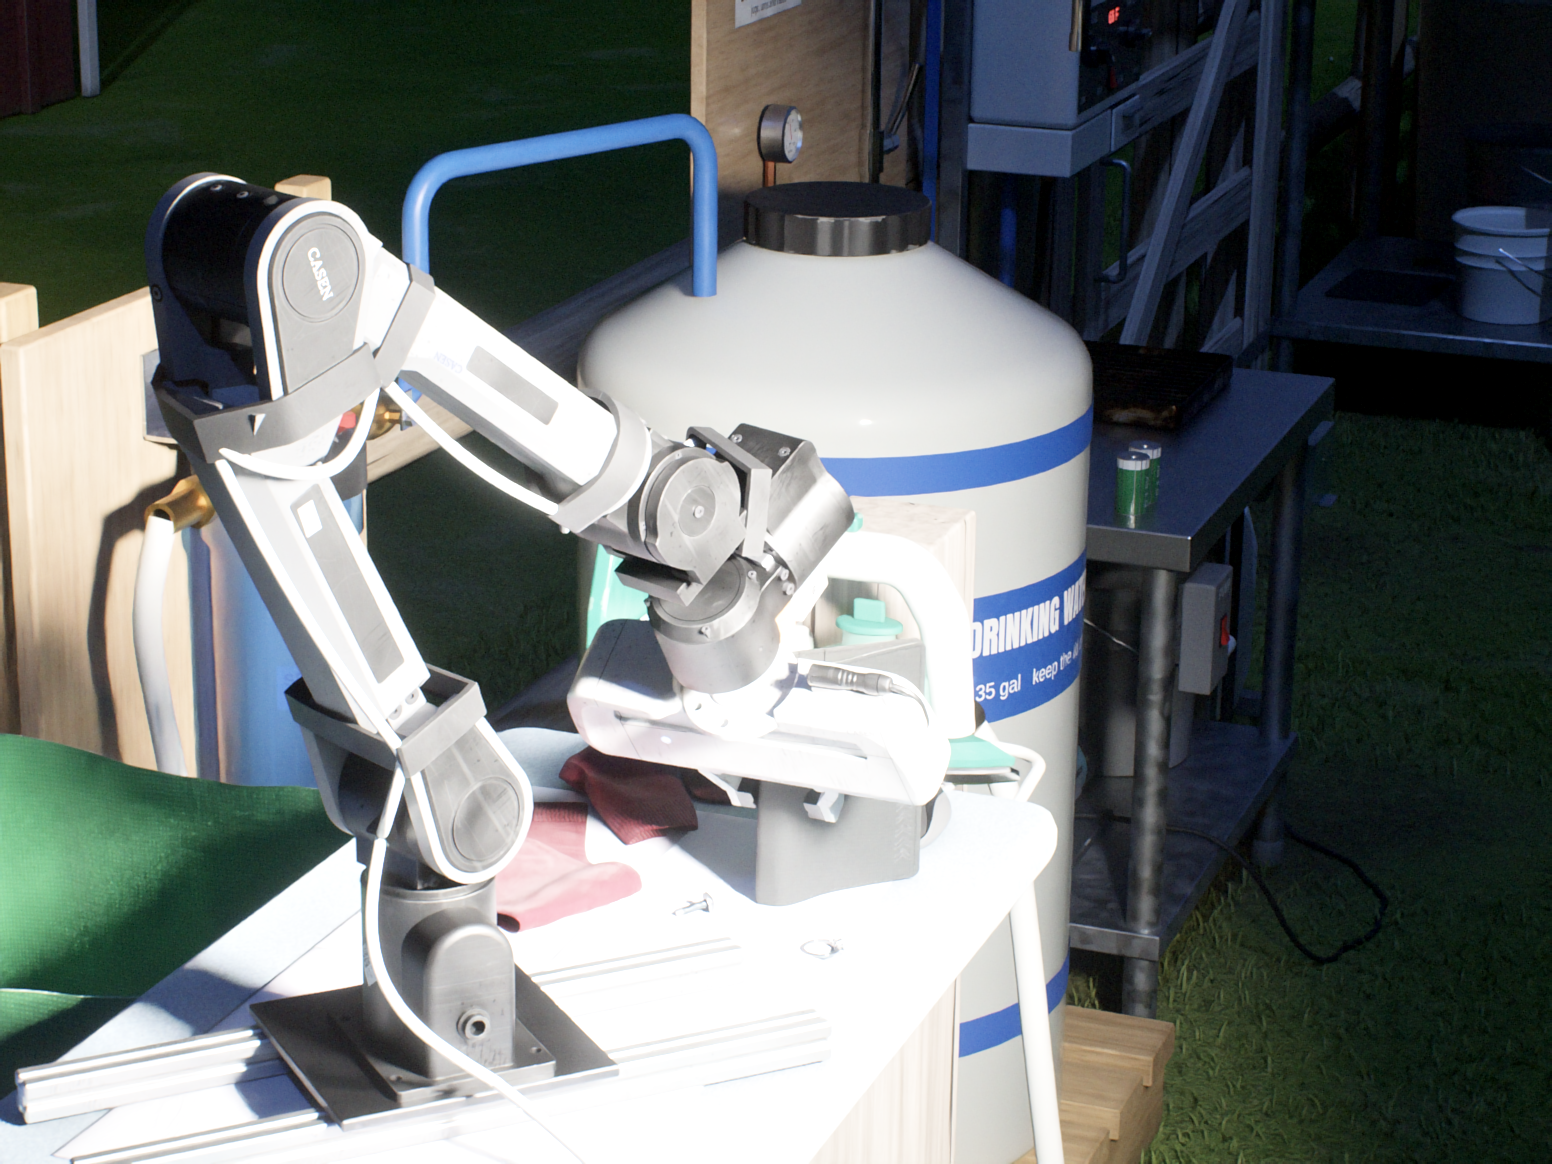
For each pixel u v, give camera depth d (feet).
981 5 13.827
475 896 5.159
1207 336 19.756
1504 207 20.380
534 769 6.671
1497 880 13.576
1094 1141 10.498
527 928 5.881
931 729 5.658
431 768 4.987
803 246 9.697
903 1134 7.440
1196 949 12.740
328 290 4.648
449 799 5.027
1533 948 12.936
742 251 9.856
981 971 9.971
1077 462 9.832
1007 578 9.636
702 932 5.909
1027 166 13.947
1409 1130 11.478
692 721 5.684
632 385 9.584
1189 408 12.462
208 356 4.787
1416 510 18.560
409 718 5.026
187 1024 5.542
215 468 4.734
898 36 13.219
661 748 5.855
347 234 4.652
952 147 13.972
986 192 14.912
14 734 7.954
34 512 7.737
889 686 5.535
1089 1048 11.145
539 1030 5.321
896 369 9.409
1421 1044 12.094
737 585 5.479
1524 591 17.199
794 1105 5.292
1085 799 12.854
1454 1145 11.377
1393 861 13.752
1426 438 19.996
